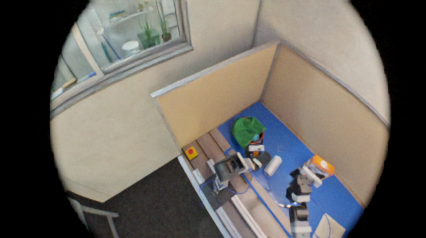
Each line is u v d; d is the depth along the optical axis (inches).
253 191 39.62
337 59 31.58
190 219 61.41
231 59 32.57
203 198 38.55
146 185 68.61
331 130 38.33
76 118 30.77
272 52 41.07
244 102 51.72
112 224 51.35
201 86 32.99
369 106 26.78
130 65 32.78
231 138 48.34
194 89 32.28
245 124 47.08
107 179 52.23
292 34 38.17
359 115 30.15
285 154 45.58
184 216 61.99
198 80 31.19
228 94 41.96
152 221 60.15
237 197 37.32
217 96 39.34
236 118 52.79
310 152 45.98
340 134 36.40
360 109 29.43
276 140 48.25
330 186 39.92
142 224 59.17
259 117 53.23
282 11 37.10
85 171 42.52
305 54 34.94
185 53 37.69
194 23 34.36
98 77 29.98
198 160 44.17
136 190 67.05
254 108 55.47
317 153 45.87
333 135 38.40
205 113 41.35
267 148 46.63
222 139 48.17
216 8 34.91
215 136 48.73
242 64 36.60
